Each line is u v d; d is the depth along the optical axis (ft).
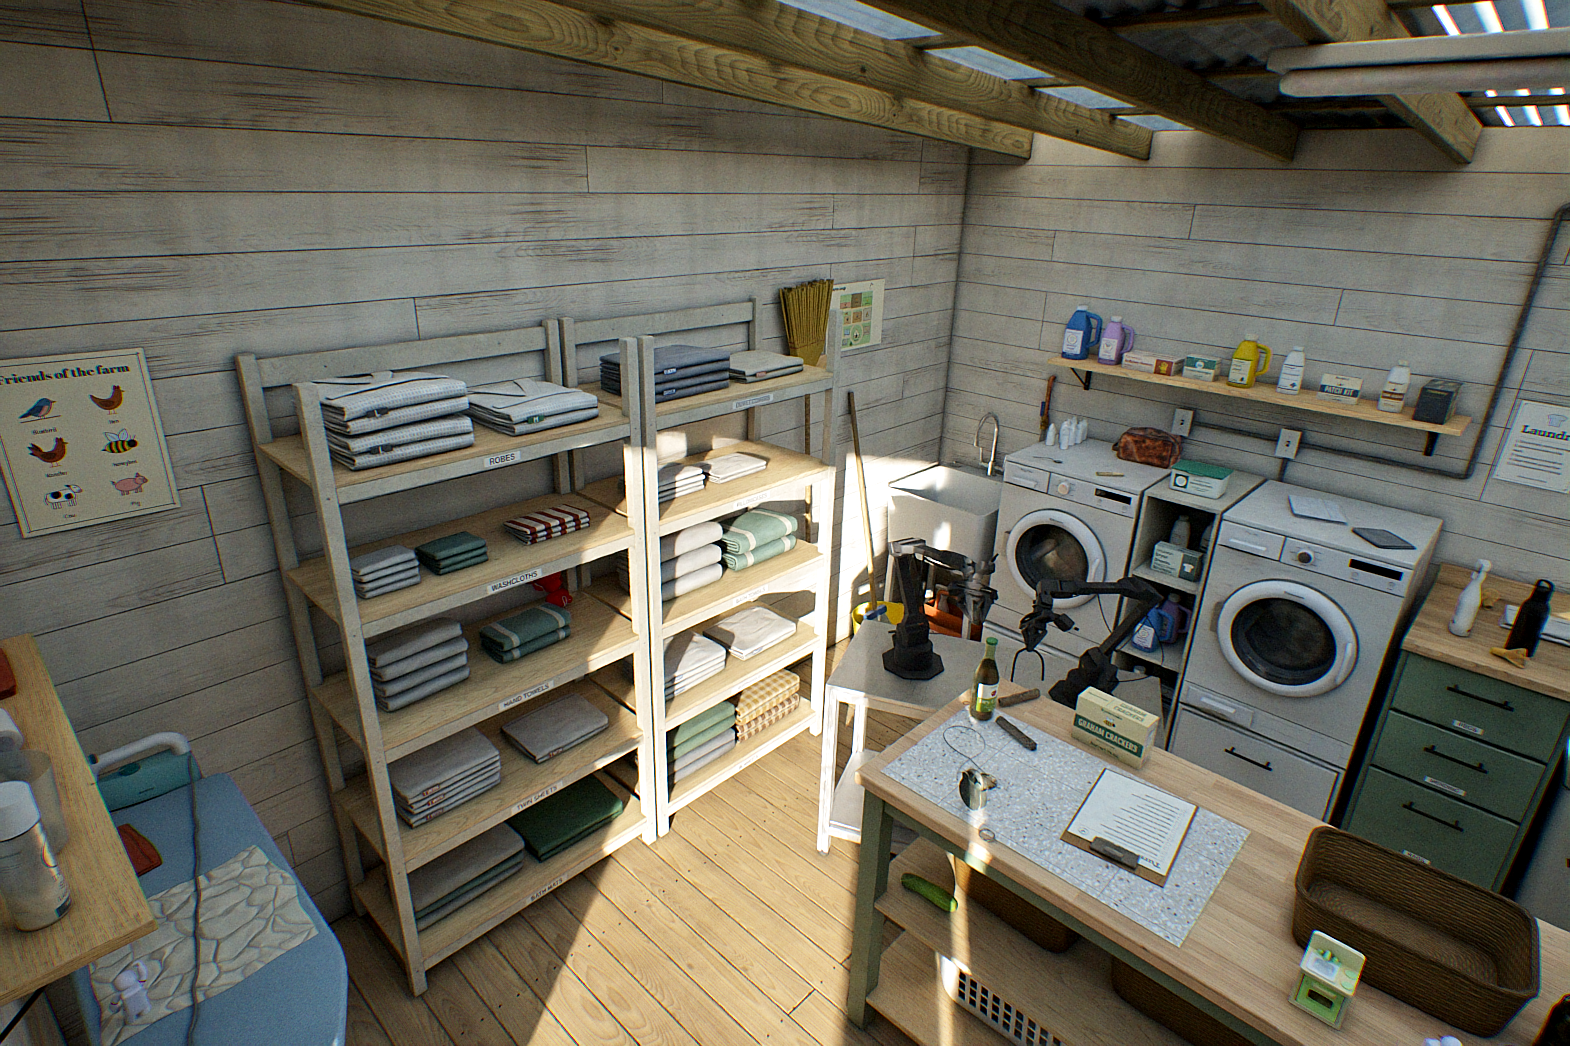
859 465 13.120
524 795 8.500
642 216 9.353
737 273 10.600
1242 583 10.362
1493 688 8.793
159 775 6.664
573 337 8.982
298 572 7.484
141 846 6.105
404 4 6.118
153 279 6.368
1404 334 10.200
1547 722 8.552
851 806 10.137
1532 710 8.612
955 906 7.231
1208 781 7.015
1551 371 9.373
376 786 7.252
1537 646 9.121
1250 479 11.543
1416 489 10.511
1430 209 9.734
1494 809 9.061
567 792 10.061
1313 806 10.448
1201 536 12.424
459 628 7.968
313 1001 5.045
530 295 8.640
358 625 6.737
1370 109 8.866
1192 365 11.443
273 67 6.546
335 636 8.146
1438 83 4.415
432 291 7.907
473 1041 7.803
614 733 9.442
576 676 8.555
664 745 9.823
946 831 6.459
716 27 5.982
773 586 10.488
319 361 7.284
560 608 8.982
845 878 9.725
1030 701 8.024
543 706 9.688
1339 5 4.601
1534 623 8.742
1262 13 5.702
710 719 10.659
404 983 8.335
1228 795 6.861
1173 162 11.466
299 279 7.077
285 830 8.324
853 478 13.621
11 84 5.544
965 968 6.814
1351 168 10.142
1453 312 9.828
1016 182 13.059
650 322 9.725
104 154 5.971
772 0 6.271
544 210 8.494
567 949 8.746
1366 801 9.929
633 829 9.851
